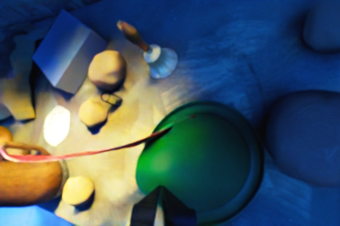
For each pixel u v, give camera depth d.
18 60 0.659
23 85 0.683
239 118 0.365
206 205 0.315
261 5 0.401
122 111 0.506
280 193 0.313
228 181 0.305
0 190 0.402
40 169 0.472
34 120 0.686
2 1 0.795
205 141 0.303
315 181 0.239
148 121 0.462
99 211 0.467
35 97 0.717
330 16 0.281
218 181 0.295
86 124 0.495
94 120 0.492
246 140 0.349
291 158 0.251
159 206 0.392
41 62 0.617
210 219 0.347
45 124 0.643
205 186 0.286
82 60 0.565
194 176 0.278
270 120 0.287
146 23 0.542
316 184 0.242
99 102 0.522
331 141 0.232
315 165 0.235
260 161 0.331
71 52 0.553
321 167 0.233
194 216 0.164
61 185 0.514
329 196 0.286
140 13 0.562
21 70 0.667
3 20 0.933
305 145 0.243
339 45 0.281
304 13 0.360
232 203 0.335
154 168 0.277
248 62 0.386
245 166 0.326
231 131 0.341
